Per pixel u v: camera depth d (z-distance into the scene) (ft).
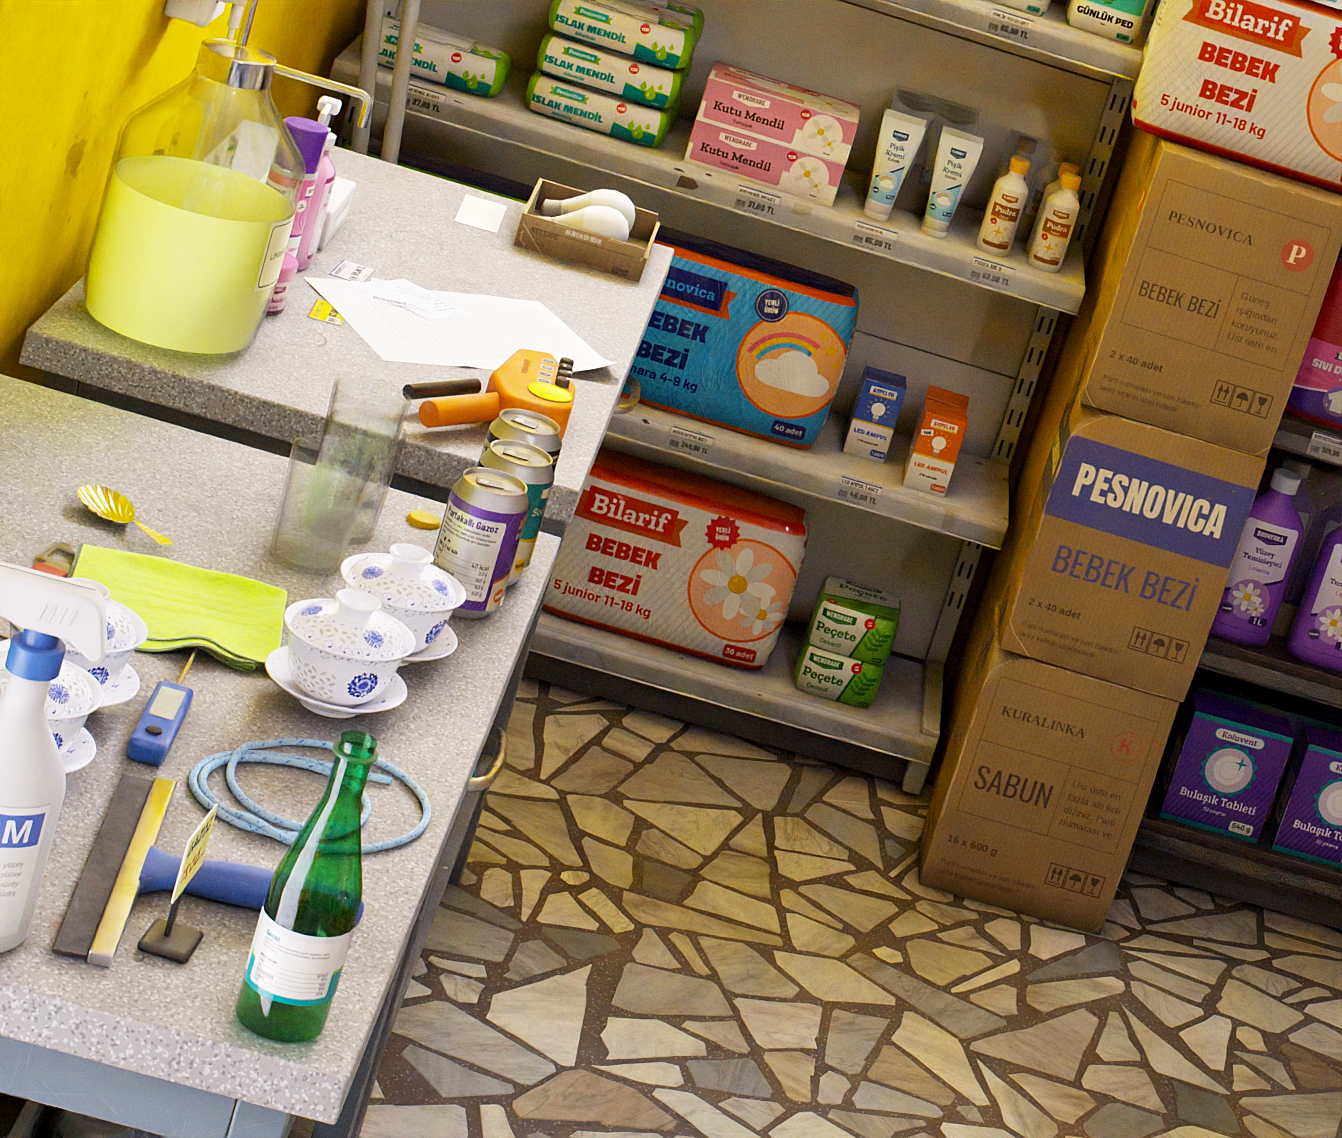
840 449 15.797
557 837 14.325
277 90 14.034
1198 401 14.488
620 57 15.071
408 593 8.681
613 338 11.868
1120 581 14.671
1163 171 14.235
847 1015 13.648
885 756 15.884
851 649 15.754
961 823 14.934
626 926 13.767
